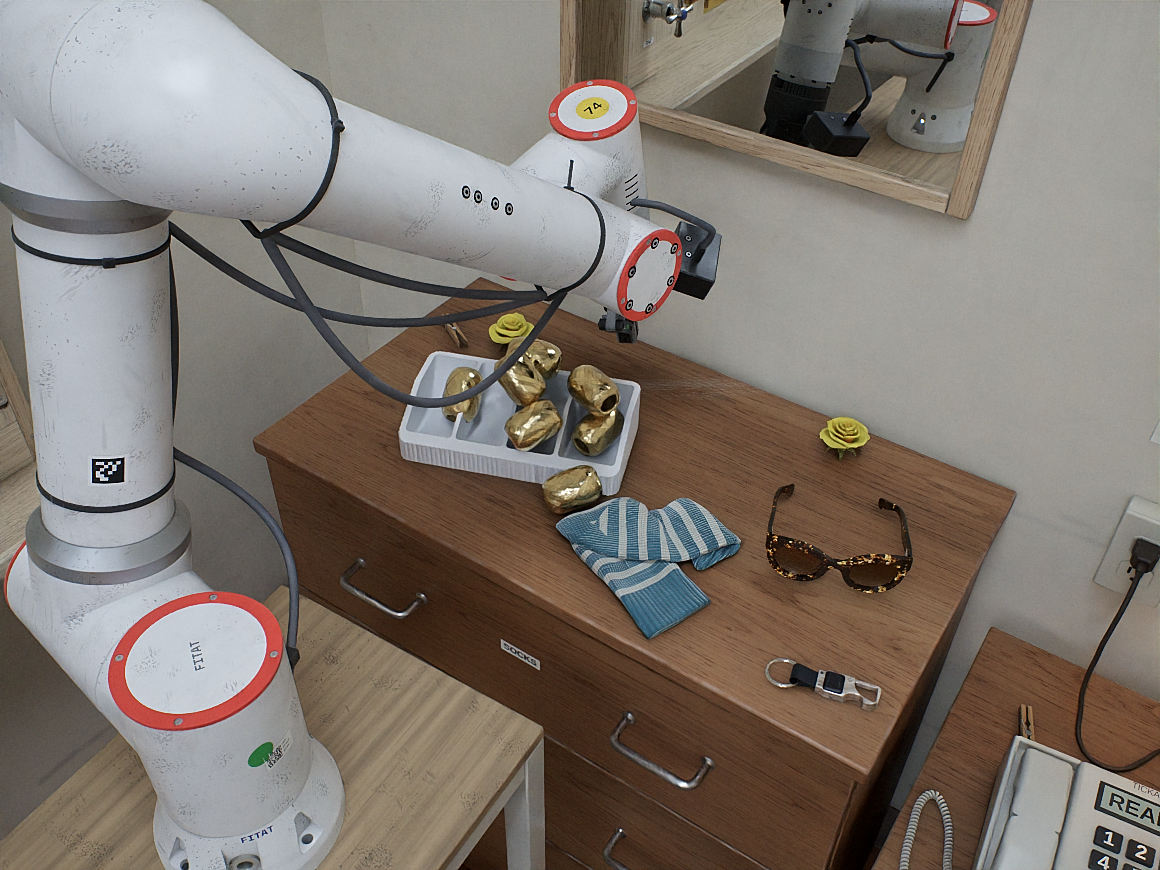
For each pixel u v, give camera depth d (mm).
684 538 1127
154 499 772
